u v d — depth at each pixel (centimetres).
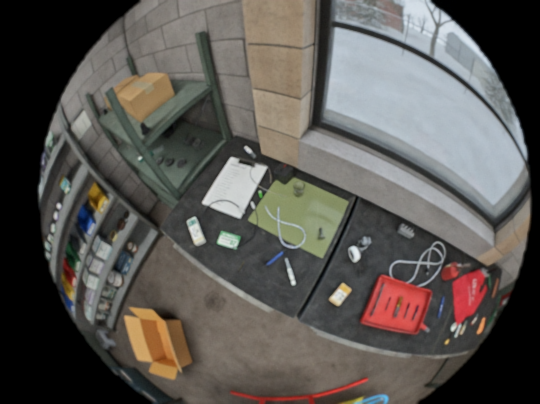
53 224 50.3
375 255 78.8
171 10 43.8
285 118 75.1
